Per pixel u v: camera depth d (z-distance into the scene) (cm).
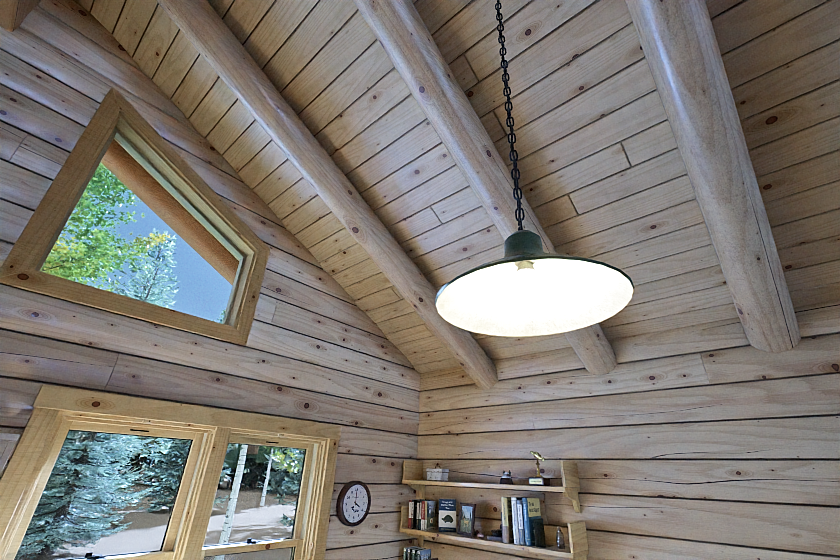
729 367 199.0
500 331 94.2
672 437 204.3
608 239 200.9
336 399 267.0
